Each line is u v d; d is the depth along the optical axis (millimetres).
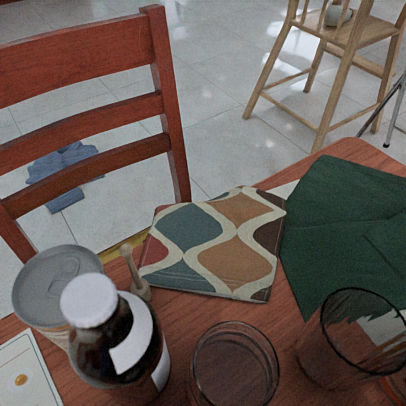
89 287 157
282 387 295
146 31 519
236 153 1613
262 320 335
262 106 1876
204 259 375
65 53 484
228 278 359
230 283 355
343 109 1847
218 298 351
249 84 2034
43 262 266
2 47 434
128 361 183
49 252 270
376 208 427
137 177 1512
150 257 376
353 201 435
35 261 265
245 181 1487
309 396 291
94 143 1676
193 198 1423
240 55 2288
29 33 2571
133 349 183
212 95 1957
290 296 352
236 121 1785
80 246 269
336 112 1829
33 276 258
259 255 378
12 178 1517
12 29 2626
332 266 371
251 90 1989
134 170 1543
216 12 2809
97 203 1411
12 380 300
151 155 676
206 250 383
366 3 1065
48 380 300
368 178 463
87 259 267
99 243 1276
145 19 505
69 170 595
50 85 504
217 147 1644
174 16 2762
